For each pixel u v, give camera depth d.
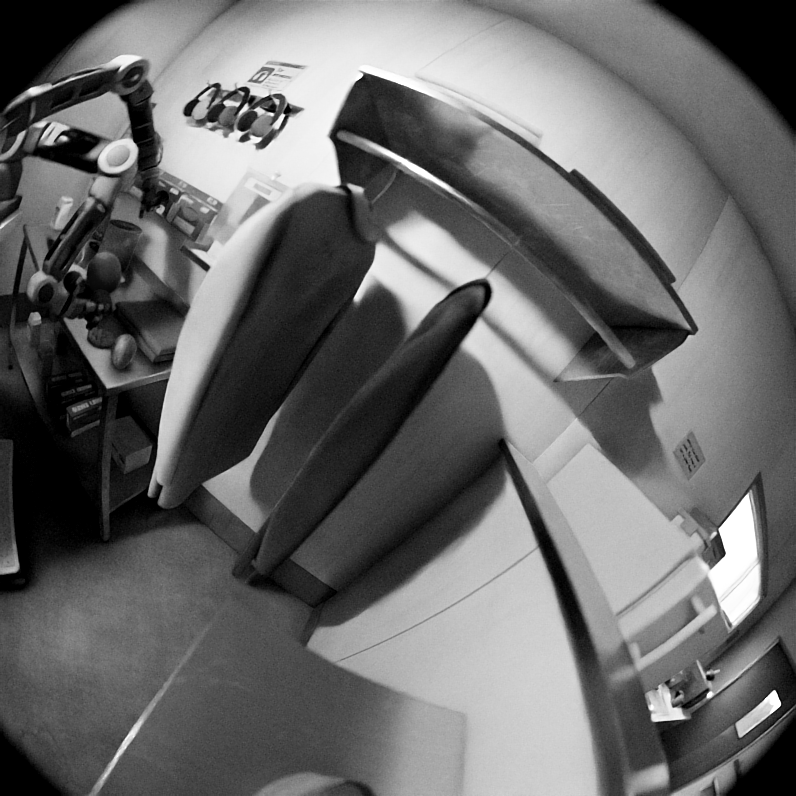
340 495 0.422
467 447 0.925
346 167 0.565
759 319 0.529
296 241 0.394
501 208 0.588
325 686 0.246
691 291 0.612
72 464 0.721
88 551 0.720
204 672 0.181
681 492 0.830
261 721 0.172
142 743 0.081
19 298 0.760
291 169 0.718
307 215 0.351
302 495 0.434
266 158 0.709
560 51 0.357
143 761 0.065
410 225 0.742
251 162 0.717
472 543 0.693
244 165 0.723
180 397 0.418
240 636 0.239
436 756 0.216
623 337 0.581
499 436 0.897
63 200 0.506
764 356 0.565
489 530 0.672
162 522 1.102
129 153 0.274
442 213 0.715
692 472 0.791
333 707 0.227
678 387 0.726
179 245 0.850
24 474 0.616
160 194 0.760
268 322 0.537
